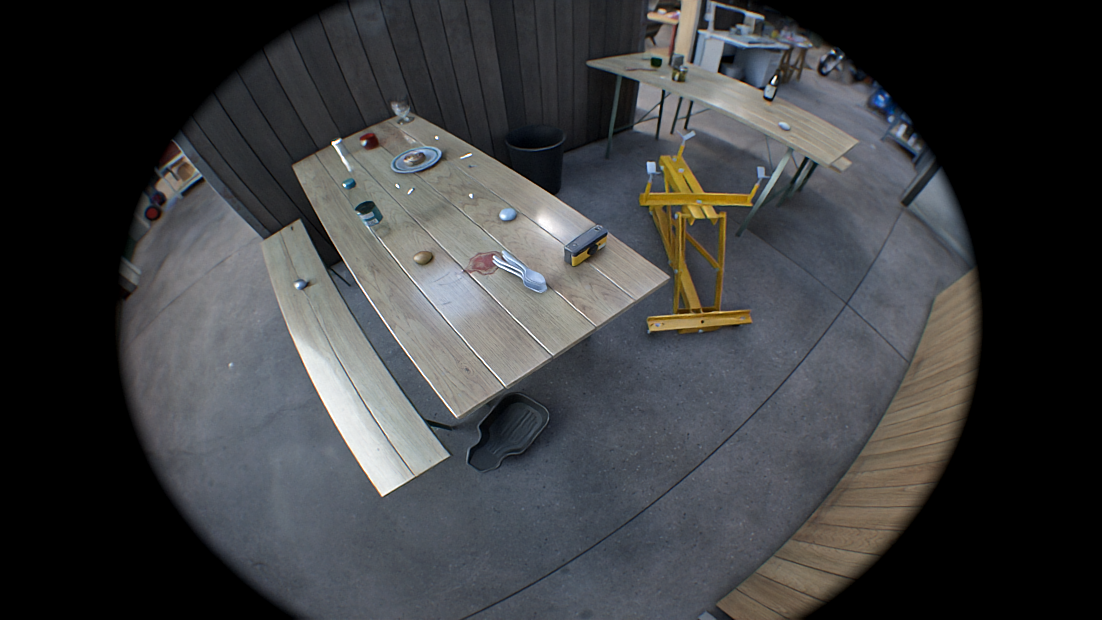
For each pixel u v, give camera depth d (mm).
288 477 1256
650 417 1375
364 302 1714
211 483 1201
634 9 1427
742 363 1472
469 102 1533
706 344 1527
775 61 2732
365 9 813
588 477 1265
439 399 1445
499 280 828
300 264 1284
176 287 1894
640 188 2075
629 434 1344
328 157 1198
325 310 1160
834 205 2021
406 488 1253
